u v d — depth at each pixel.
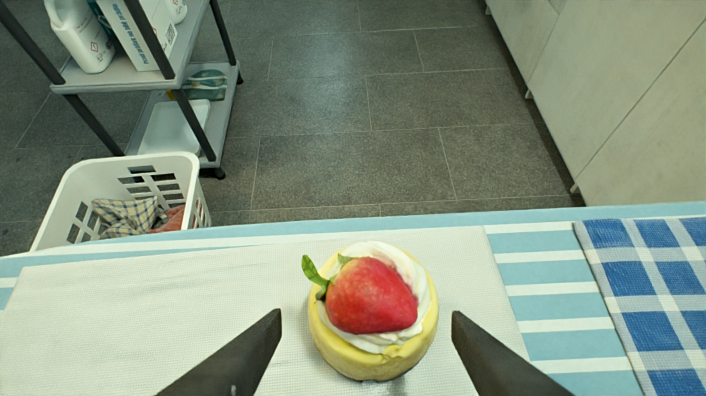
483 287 0.244
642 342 0.220
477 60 1.762
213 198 1.343
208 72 1.588
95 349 0.229
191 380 0.107
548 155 1.412
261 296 0.245
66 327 0.237
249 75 1.748
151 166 1.308
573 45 1.225
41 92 1.721
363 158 1.431
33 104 1.673
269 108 1.612
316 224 0.276
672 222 0.264
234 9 2.097
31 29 2.037
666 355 0.215
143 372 0.220
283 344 0.227
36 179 1.419
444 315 0.234
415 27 1.938
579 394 0.207
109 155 1.480
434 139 1.477
